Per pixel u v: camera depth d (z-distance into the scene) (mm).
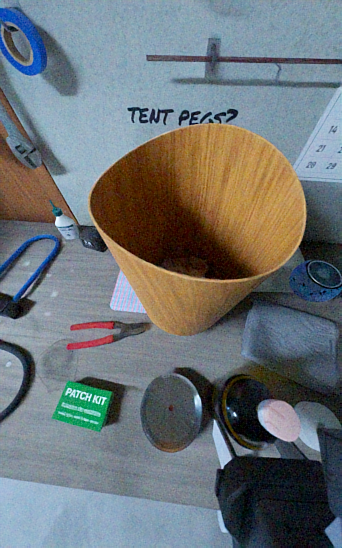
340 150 357
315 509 144
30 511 839
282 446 223
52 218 600
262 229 286
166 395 338
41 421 327
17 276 494
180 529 810
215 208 357
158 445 290
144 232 372
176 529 810
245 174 282
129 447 308
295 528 131
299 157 375
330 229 527
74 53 285
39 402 342
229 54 271
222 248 409
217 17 245
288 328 393
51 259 526
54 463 297
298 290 424
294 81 288
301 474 167
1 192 530
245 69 282
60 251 542
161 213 370
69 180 475
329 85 288
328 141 347
